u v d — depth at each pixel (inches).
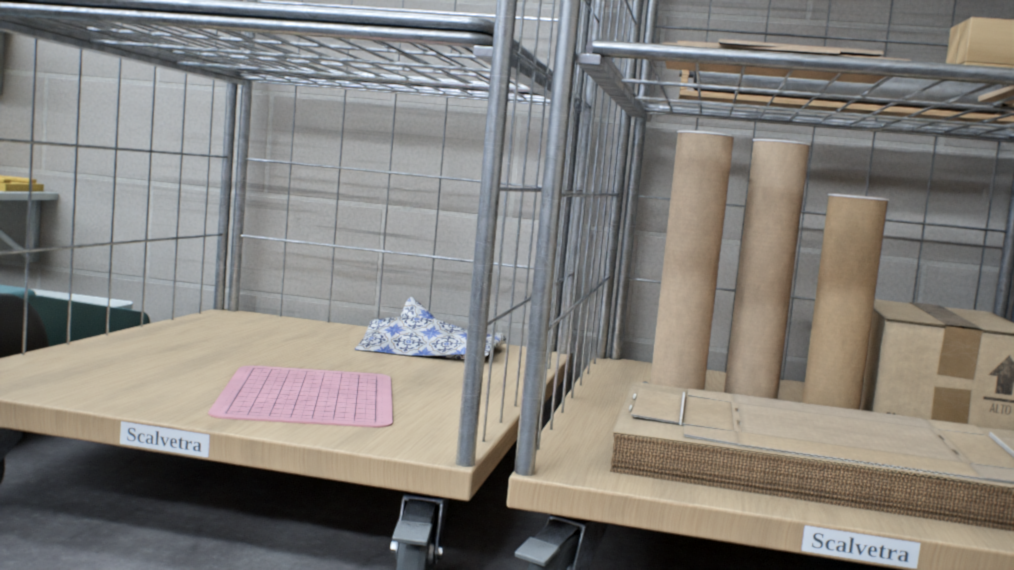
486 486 60.78
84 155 80.67
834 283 54.43
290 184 75.52
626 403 48.78
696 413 47.33
